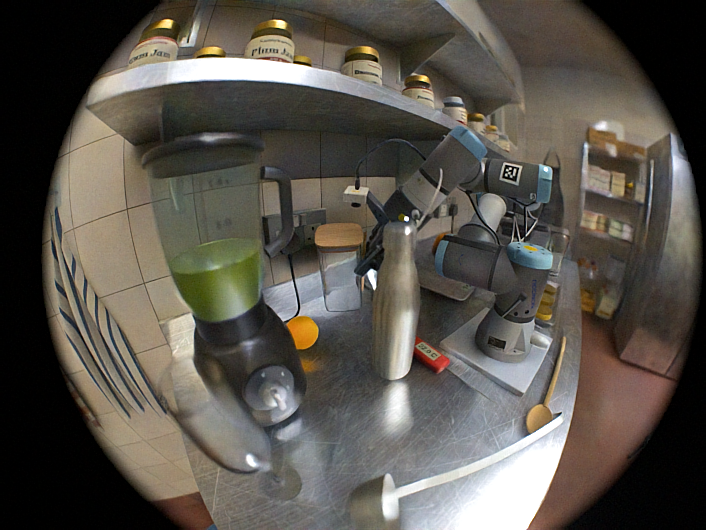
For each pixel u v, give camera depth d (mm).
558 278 706
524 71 1636
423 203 329
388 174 690
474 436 235
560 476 474
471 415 271
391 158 680
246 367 216
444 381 344
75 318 137
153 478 235
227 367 206
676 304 536
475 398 301
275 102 245
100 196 187
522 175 288
